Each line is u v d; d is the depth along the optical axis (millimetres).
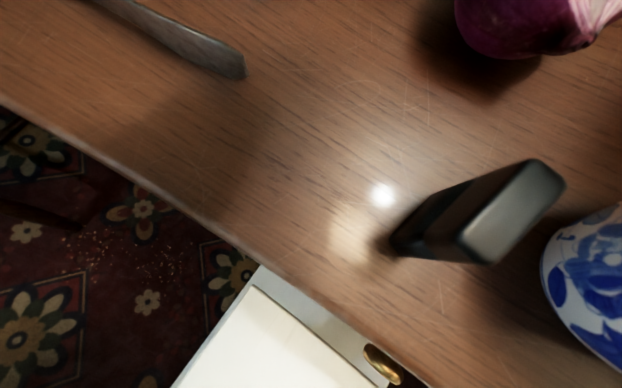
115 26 147
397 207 135
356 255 128
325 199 133
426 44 159
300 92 146
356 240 129
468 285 128
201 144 136
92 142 132
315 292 123
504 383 120
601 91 157
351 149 140
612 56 162
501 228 76
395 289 125
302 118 143
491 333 124
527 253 133
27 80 137
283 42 153
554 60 160
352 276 125
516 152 146
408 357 119
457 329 123
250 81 146
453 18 164
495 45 132
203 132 137
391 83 151
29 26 143
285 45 152
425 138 145
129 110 137
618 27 166
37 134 1037
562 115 152
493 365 121
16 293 919
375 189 136
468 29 134
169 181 130
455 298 126
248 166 134
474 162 143
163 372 887
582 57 161
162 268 954
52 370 878
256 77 147
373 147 141
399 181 138
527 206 78
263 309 275
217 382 259
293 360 267
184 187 130
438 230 87
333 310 122
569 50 120
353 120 144
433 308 124
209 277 956
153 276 947
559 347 125
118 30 147
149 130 135
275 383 262
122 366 886
